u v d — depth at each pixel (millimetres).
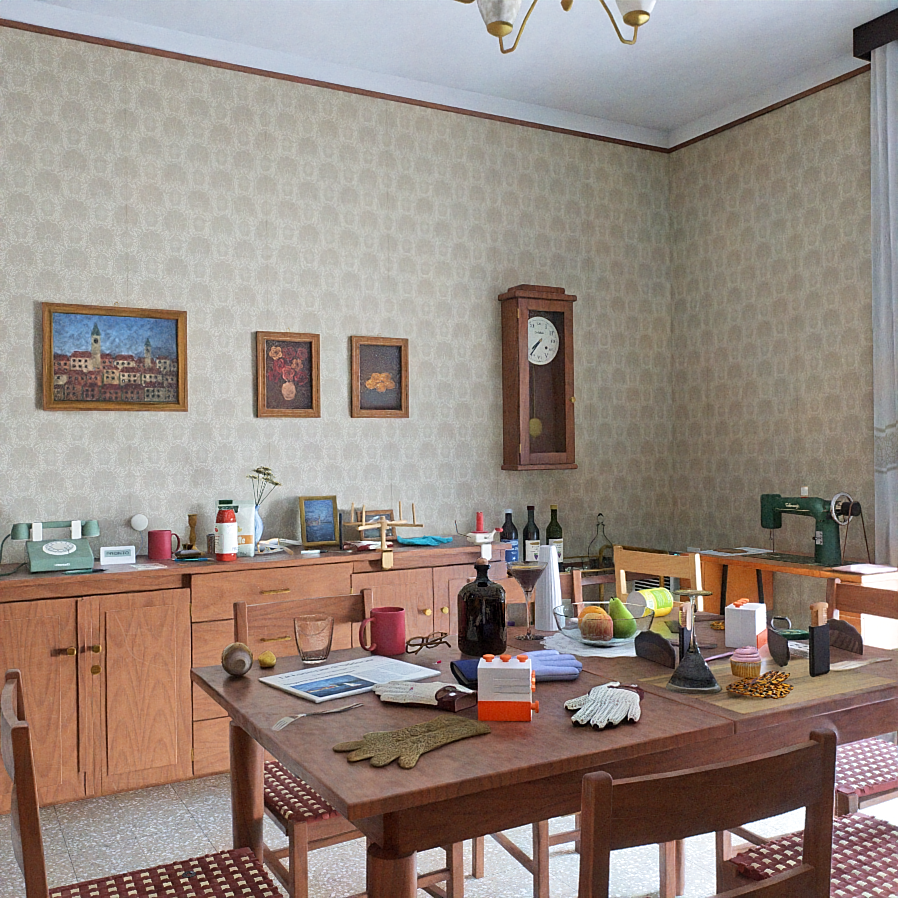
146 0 3219
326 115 3740
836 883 1605
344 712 1612
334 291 3749
